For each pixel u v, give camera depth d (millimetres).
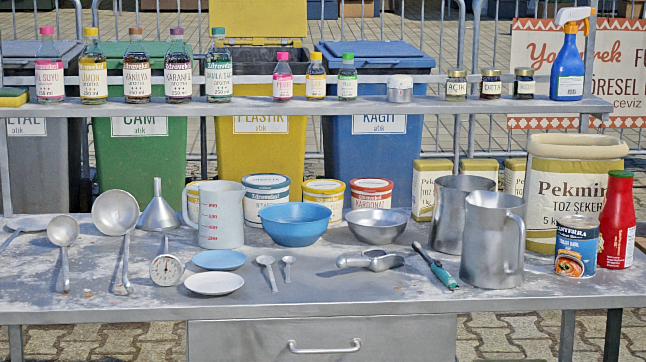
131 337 3787
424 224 2491
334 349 1983
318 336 2013
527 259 2245
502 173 6257
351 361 2034
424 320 2027
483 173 2483
